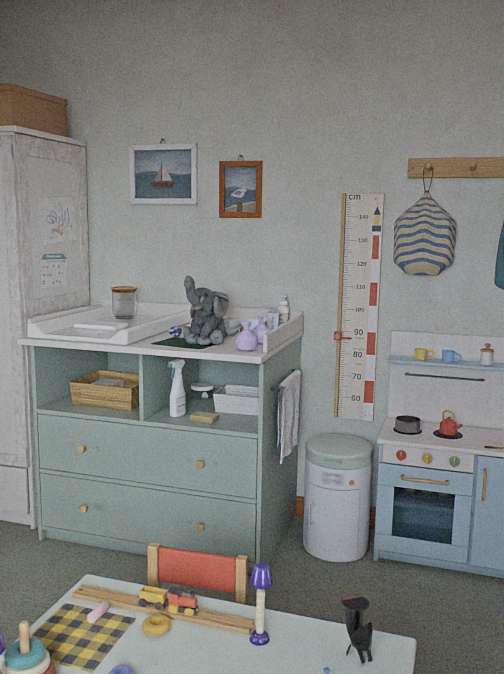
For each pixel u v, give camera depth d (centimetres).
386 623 229.0
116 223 318.1
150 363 262.4
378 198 277.6
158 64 299.0
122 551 276.1
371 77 272.1
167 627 139.6
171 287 314.6
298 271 294.5
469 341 273.1
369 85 272.8
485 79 259.4
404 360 272.7
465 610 237.5
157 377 269.6
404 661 132.2
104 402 276.8
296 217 290.9
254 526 252.1
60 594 244.0
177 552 171.8
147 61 300.3
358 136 277.4
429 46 263.6
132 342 254.1
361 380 292.3
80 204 312.8
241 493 251.6
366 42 270.5
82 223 315.5
